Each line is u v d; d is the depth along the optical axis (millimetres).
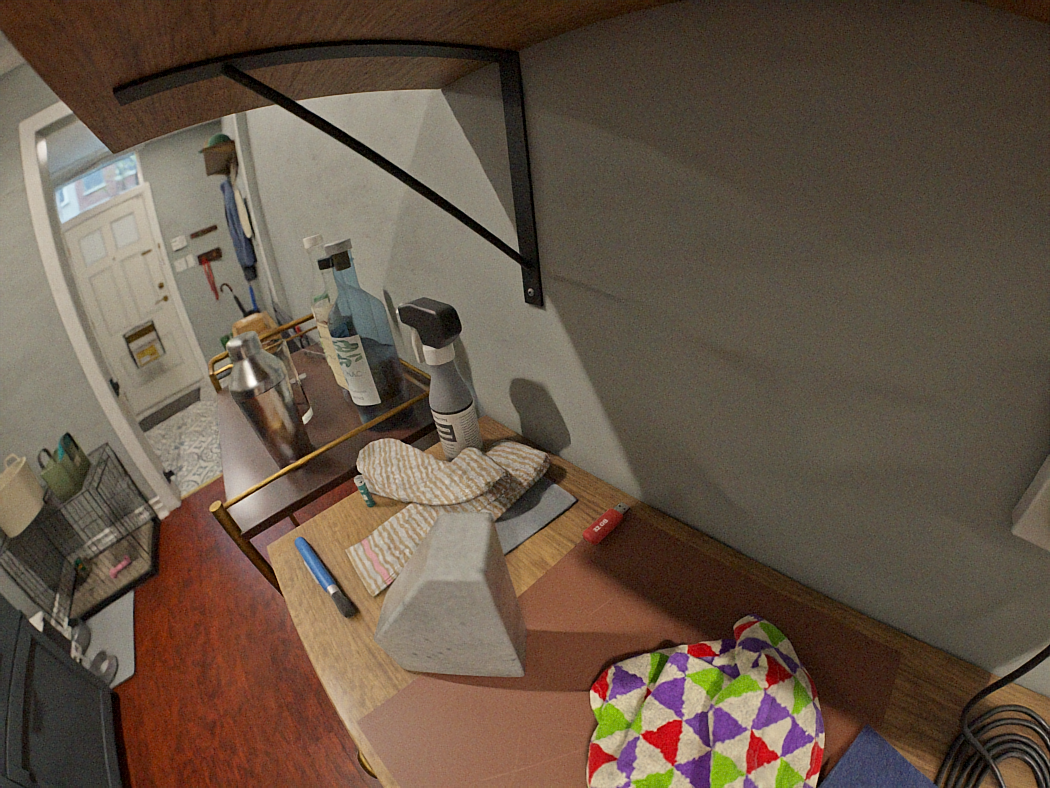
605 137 240
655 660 237
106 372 1097
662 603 290
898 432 183
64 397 900
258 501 424
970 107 77
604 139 242
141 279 2266
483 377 523
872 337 177
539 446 486
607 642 267
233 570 1184
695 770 157
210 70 114
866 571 230
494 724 216
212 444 1995
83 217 1567
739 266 222
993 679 133
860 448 207
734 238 215
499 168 326
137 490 1296
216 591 1087
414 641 212
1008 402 120
